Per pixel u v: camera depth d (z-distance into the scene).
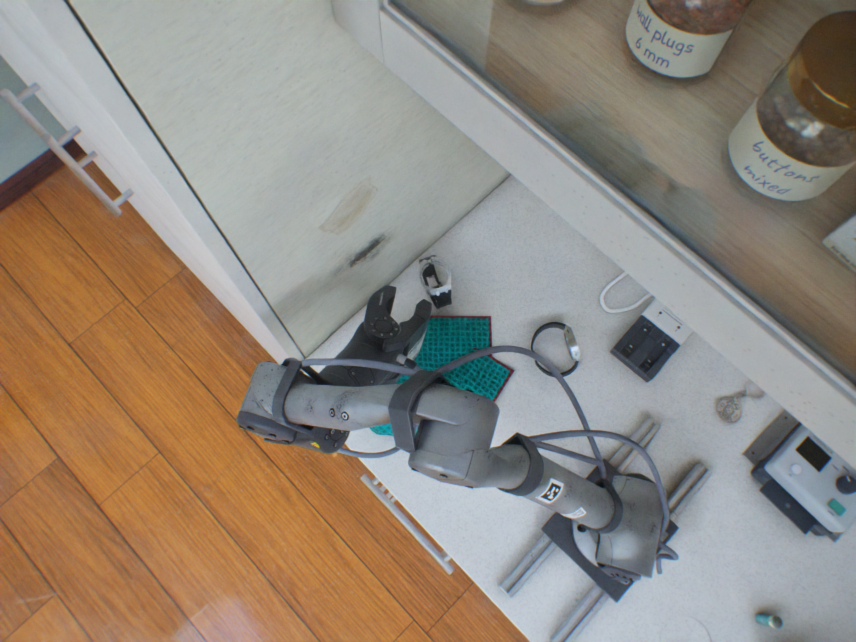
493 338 1.024
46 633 1.674
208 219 0.585
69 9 0.359
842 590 0.910
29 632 1.675
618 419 0.985
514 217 1.090
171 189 0.521
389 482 0.955
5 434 1.832
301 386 0.661
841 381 0.366
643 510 0.782
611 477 0.932
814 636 0.892
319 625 1.681
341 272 0.884
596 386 1.001
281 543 1.744
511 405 0.991
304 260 0.778
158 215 0.920
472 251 1.071
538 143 0.420
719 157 0.462
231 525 1.758
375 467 0.962
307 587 1.710
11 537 1.747
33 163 2.017
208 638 1.671
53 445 1.823
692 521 0.939
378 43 0.487
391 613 1.690
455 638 1.673
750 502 0.947
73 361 1.899
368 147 0.700
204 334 1.926
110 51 0.393
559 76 0.483
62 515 1.765
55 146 0.847
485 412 0.567
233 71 0.478
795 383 0.393
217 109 0.493
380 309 0.877
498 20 0.499
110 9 0.374
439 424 0.560
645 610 0.902
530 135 0.422
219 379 1.884
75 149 2.089
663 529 0.809
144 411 1.854
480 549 0.926
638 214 0.399
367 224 0.837
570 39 0.493
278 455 1.816
